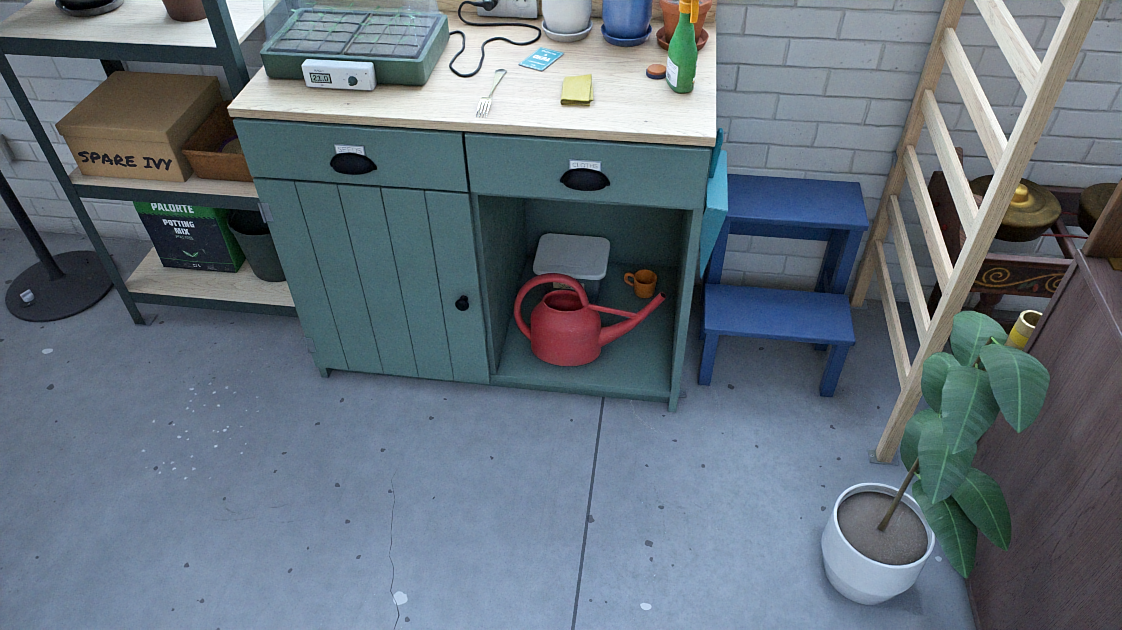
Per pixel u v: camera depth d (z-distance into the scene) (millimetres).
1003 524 1374
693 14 1555
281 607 1785
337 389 2243
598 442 2096
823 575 1817
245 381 2271
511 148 1633
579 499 1972
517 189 1702
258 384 2262
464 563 1854
